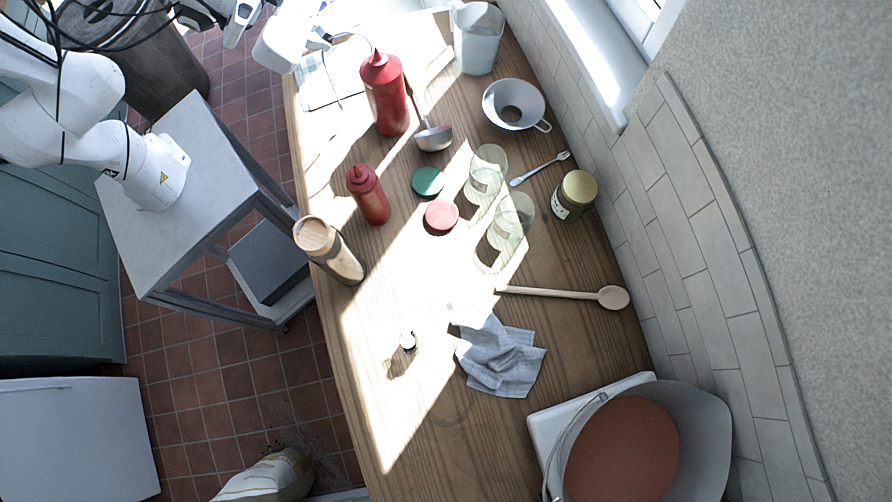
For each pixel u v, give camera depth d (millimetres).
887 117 219
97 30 1233
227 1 493
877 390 268
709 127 435
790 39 274
